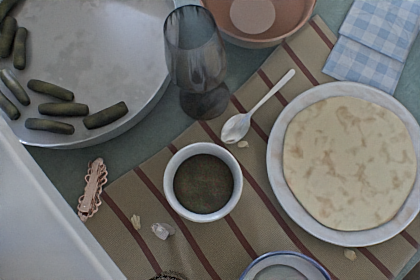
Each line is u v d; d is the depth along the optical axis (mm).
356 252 427
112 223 433
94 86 466
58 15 487
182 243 430
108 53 476
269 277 400
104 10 488
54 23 484
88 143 435
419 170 430
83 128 455
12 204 213
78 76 469
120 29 483
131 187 441
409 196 425
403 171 431
